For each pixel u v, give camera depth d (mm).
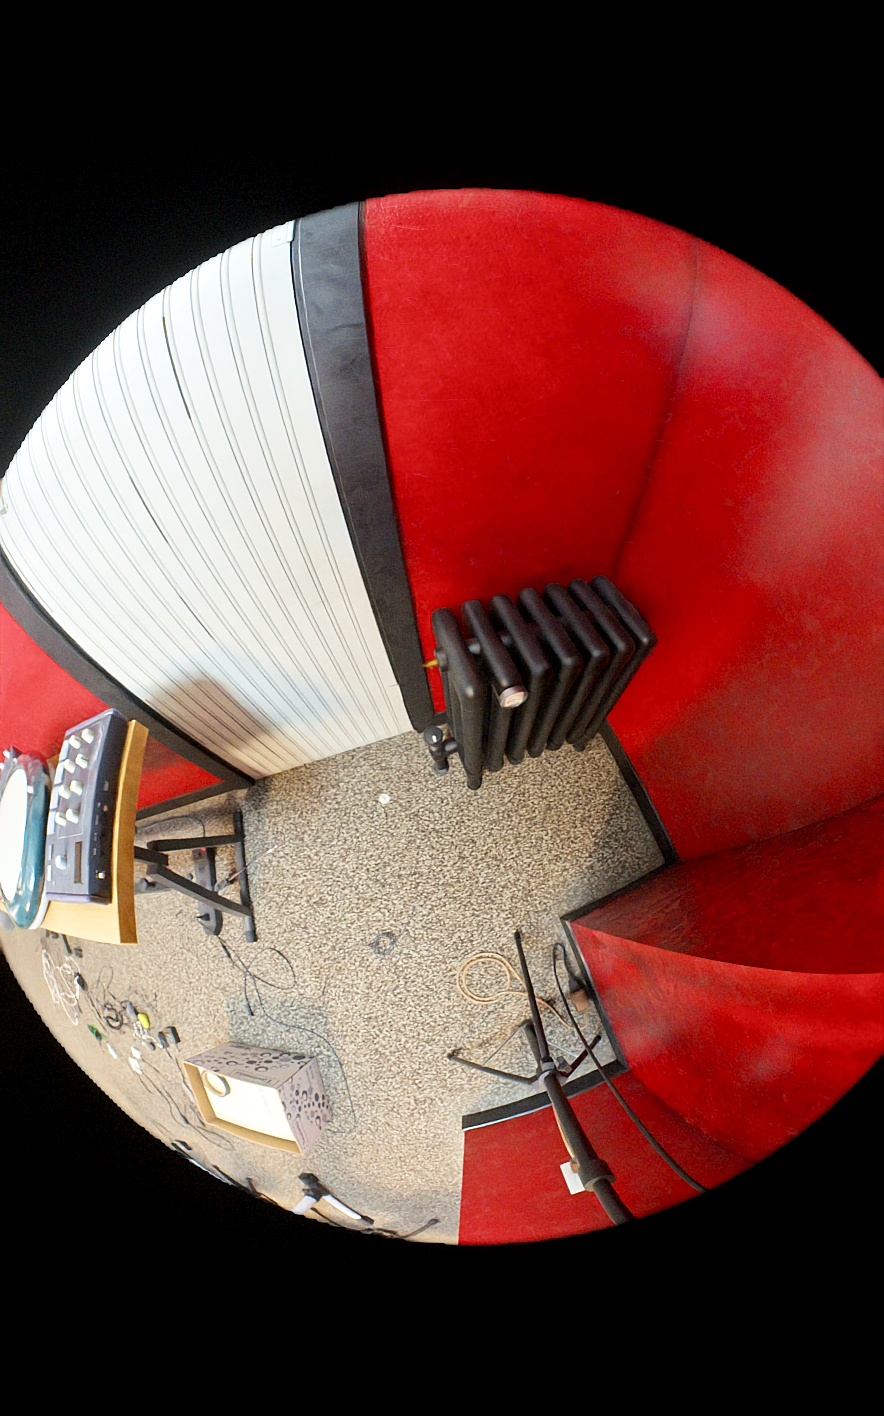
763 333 143
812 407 171
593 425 423
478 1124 469
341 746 1044
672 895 551
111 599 344
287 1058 551
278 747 911
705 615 555
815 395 153
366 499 428
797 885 259
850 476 182
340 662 728
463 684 546
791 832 439
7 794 200
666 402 388
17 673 270
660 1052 364
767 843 482
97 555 275
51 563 218
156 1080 361
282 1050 591
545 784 1032
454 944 799
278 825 952
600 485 539
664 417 417
